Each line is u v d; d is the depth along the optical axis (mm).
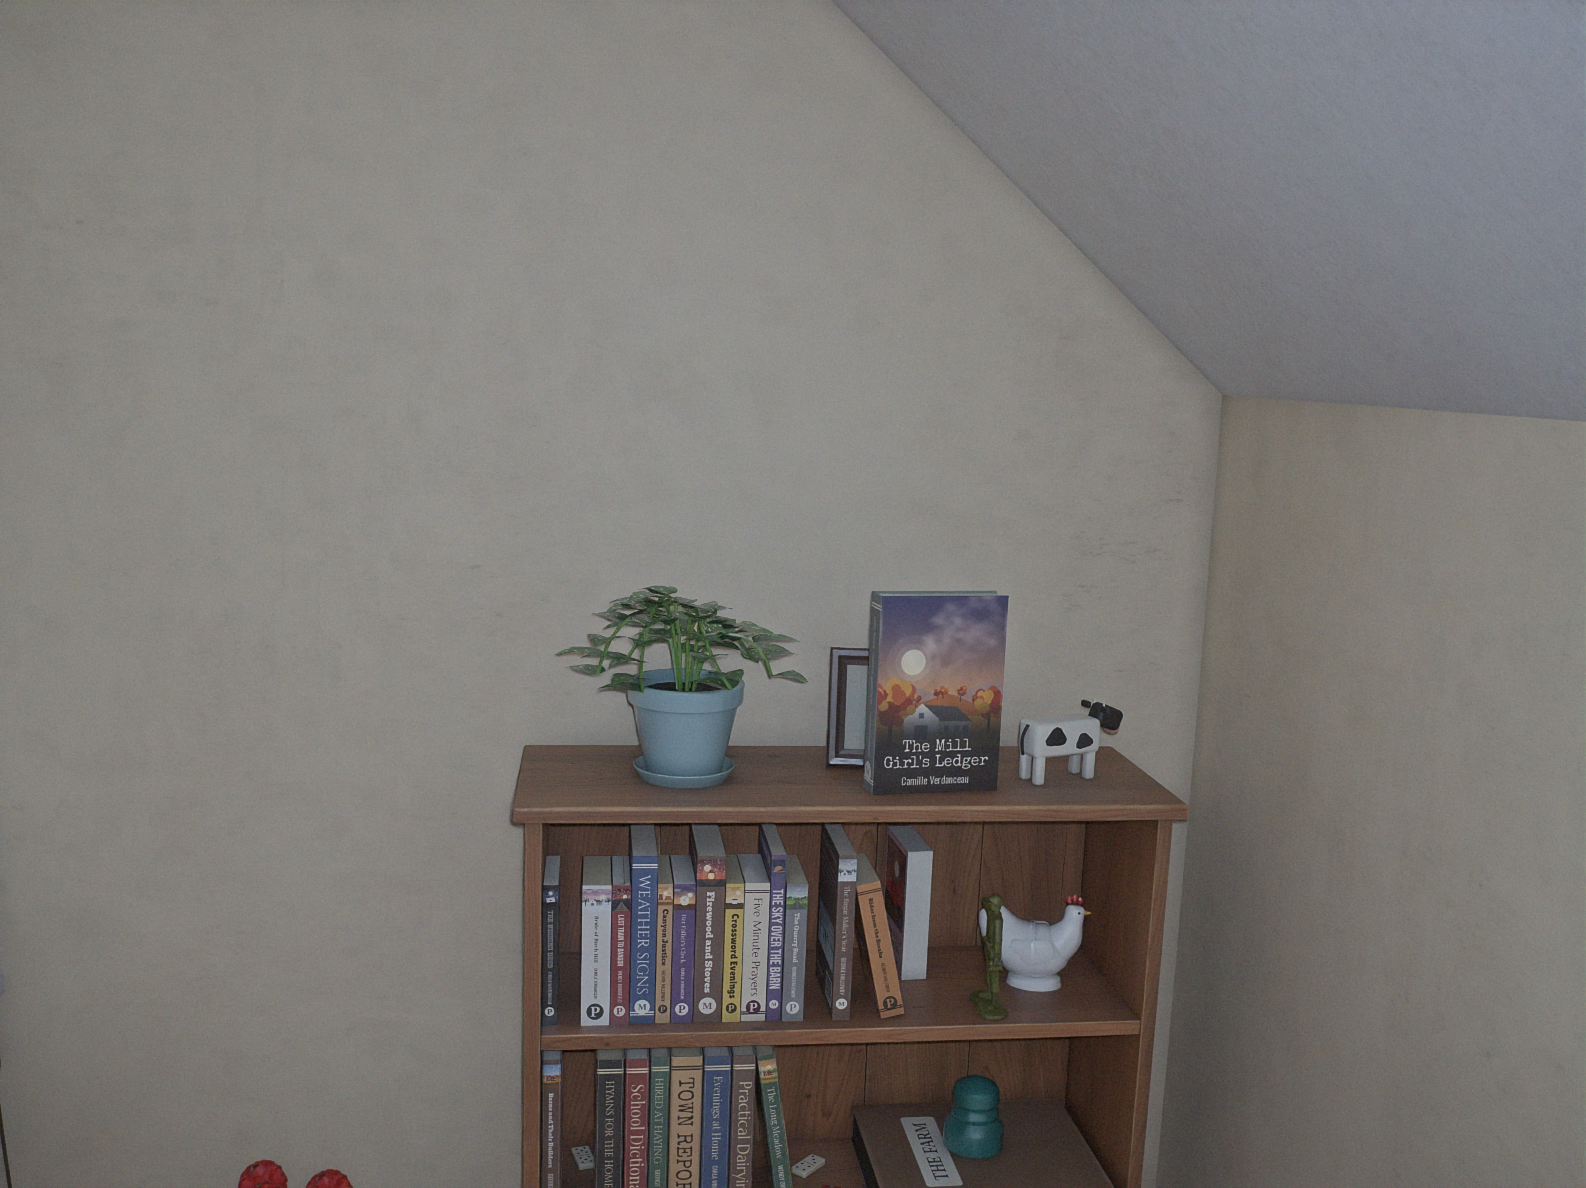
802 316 1940
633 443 1936
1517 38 916
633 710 1991
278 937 1973
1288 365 1736
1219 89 1283
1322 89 1150
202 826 1936
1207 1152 2033
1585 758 1271
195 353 1843
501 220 1869
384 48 1817
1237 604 1978
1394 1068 1565
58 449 1838
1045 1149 1983
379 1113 2031
